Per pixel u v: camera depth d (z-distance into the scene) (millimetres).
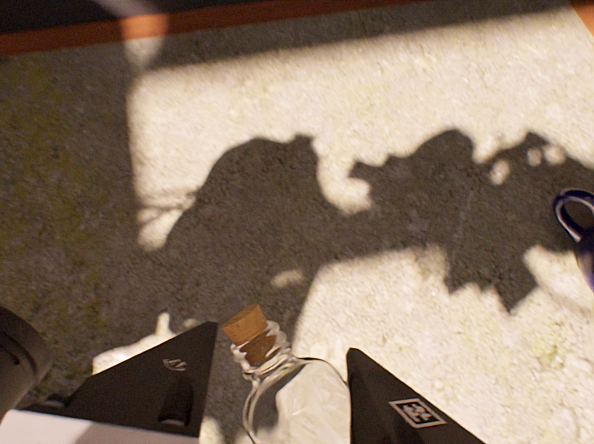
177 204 459
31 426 103
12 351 237
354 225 456
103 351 397
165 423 114
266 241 445
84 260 431
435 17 583
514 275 439
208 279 427
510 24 582
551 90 538
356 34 566
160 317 411
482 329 416
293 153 489
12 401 237
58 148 482
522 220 464
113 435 106
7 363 233
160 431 111
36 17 540
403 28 573
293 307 418
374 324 414
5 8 522
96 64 532
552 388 396
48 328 403
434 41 565
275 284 427
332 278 431
